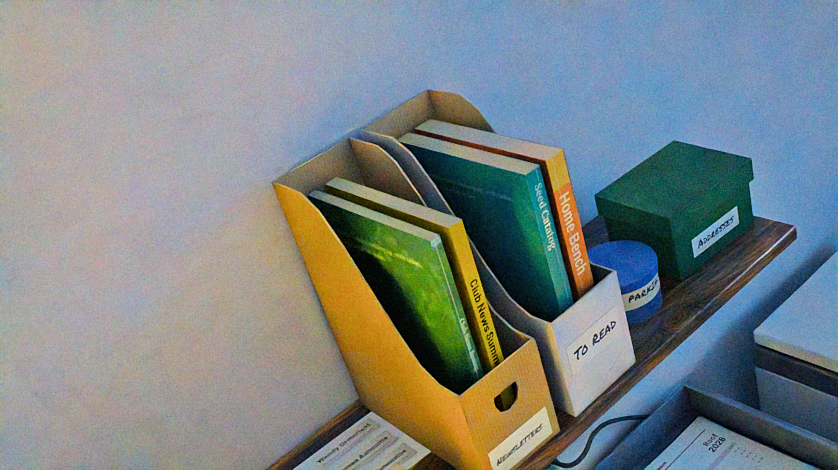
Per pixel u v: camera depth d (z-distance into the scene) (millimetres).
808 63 1551
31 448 888
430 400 933
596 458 1447
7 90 800
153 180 900
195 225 938
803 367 1443
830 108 1627
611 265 1091
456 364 912
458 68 1098
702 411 1492
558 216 920
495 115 1151
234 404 1016
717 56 1396
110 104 857
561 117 1223
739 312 1601
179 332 955
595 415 997
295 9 950
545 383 944
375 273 945
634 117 1312
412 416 995
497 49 1128
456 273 866
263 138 962
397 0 1023
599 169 1293
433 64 1074
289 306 1030
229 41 914
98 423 924
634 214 1126
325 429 1087
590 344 975
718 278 1114
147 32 862
